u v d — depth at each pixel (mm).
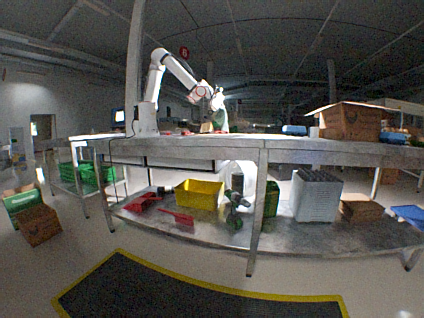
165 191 1375
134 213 1007
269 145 539
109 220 1040
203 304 550
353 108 643
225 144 592
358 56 5247
